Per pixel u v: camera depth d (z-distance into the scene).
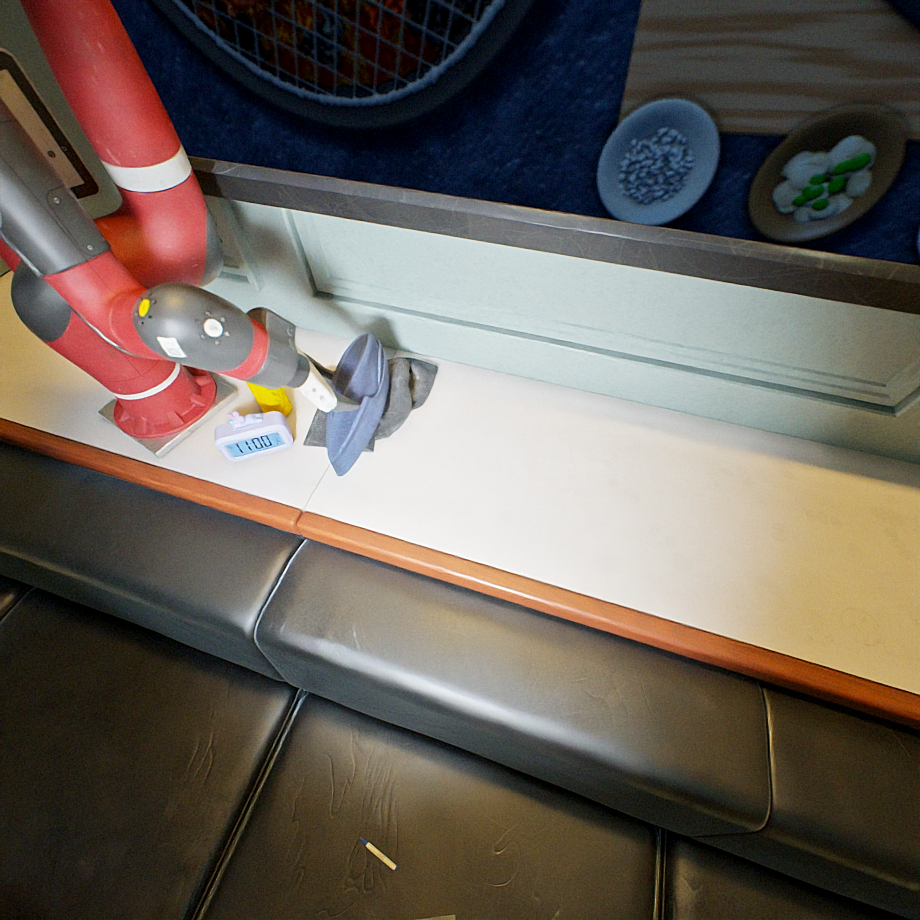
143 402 0.835
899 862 0.566
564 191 0.591
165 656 1.038
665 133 0.507
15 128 0.423
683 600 0.705
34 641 1.055
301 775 0.905
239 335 0.513
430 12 0.484
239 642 0.761
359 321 1.014
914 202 0.490
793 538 0.767
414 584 0.772
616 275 0.735
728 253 0.577
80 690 0.994
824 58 0.423
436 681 0.683
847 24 0.402
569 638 0.718
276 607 0.745
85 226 0.484
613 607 0.696
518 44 0.484
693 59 0.451
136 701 0.980
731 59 0.443
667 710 0.656
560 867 0.823
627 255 0.619
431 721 0.748
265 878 0.814
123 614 0.945
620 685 0.675
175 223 0.631
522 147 0.564
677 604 0.701
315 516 0.789
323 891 0.801
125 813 0.865
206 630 0.774
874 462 0.860
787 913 0.789
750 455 0.870
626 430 0.907
